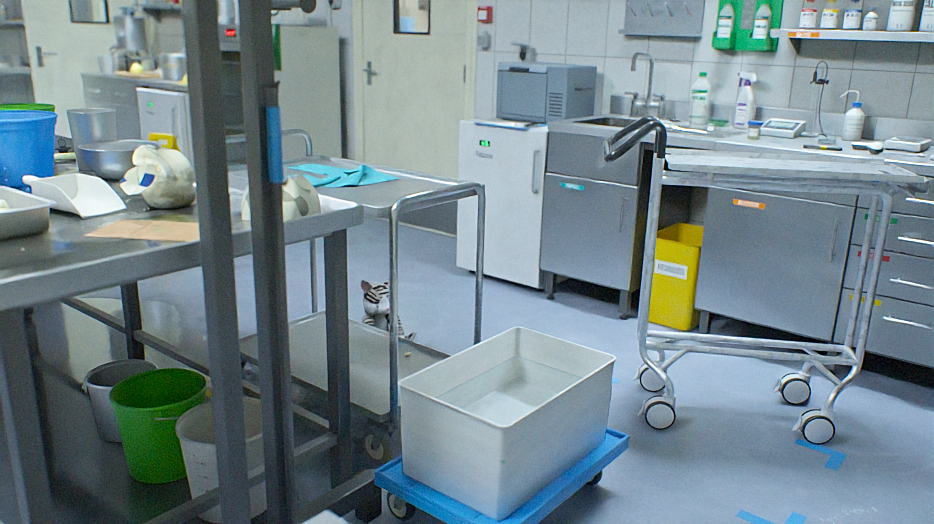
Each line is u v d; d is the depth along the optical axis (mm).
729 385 3024
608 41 4058
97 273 1474
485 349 2287
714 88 3759
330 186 2447
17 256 1594
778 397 2935
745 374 3127
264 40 1550
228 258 1588
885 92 3301
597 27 4081
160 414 2183
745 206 3159
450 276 4254
